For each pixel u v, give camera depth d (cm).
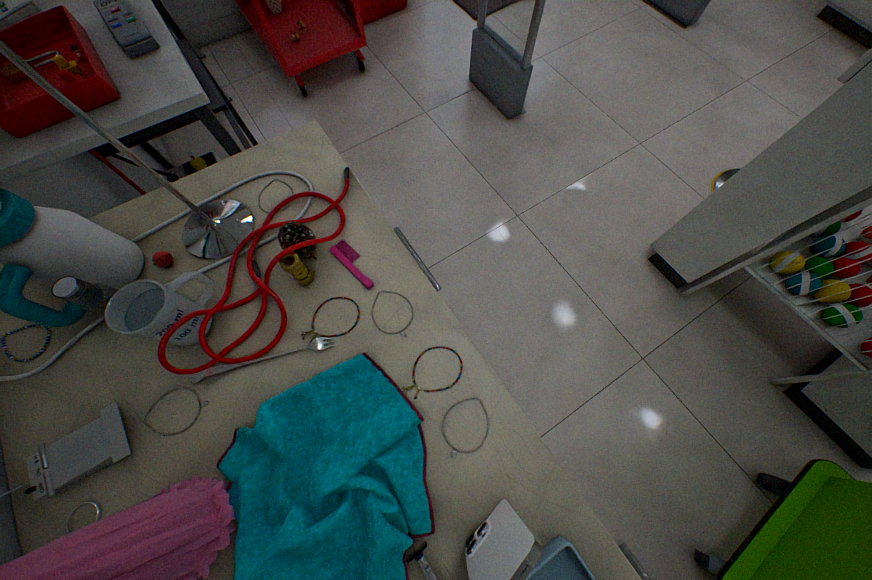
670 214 152.4
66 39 59.6
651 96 179.6
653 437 118.4
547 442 117.9
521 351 129.8
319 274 48.7
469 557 32.9
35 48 58.8
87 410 42.0
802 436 118.6
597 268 142.6
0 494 38.1
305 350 44.7
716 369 127.0
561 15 205.0
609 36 197.6
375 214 52.4
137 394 42.7
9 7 60.2
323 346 44.1
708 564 98.9
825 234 108.4
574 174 160.8
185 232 50.7
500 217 152.0
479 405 42.1
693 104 177.2
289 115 175.7
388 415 41.1
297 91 182.2
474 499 38.3
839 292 93.4
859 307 101.5
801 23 199.8
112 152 101.3
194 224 50.9
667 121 173.0
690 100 178.3
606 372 126.7
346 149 167.1
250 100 179.8
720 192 104.4
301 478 38.9
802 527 92.8
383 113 175.9
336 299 47.3
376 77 186.0
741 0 208.2
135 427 41.2
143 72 57.1
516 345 130.6
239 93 181.7
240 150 67.8
